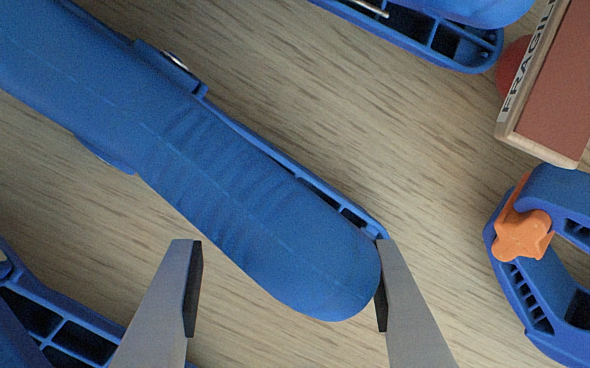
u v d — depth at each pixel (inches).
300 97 10.92
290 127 10.99
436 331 6.90
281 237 7.06
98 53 7.54
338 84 10.99
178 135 7.81
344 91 11.03
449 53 11.02
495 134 9.76
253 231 7.20
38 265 10.71
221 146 7.71
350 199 11.01
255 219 7.22
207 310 11.41
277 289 7.16
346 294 7.23
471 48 10.93
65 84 7.46
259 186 7.35
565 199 10.19
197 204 7.67
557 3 9.19
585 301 12.19
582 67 9.18
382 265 7.85
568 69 9.15
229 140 7.75
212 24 10.40
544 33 9.25
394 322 7.00
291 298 7.17
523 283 11.41
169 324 6.53
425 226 11.83
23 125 10.20
